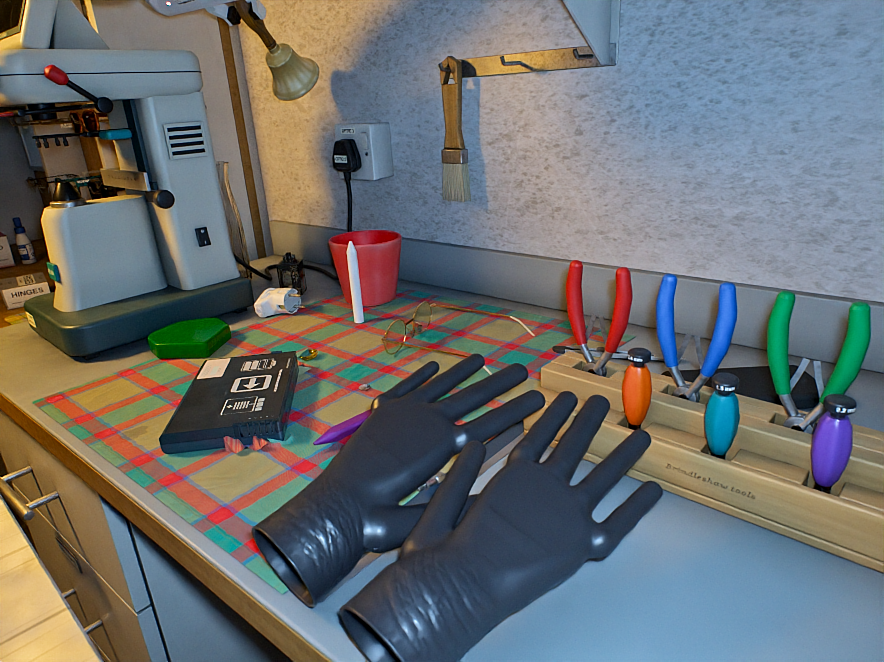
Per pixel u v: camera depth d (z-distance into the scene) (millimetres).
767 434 420
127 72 737
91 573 782
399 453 413
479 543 333
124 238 829
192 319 844
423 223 978
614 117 725
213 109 1118
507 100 811
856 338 383
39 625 337
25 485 889
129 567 675
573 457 387
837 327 628
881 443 400
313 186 1128
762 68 613
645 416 470
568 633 344
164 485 500
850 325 384
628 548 404
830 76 579
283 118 1122
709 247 701
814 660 319
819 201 617
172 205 779
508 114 816
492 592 313
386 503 391
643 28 673
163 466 527
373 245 852
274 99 1122
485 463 505
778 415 445
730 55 628
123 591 698
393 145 967
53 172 1605
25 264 1658
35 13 666
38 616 343
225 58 1116
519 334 766
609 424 476
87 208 791
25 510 725
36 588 364
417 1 853
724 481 422
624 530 351
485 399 464
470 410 458
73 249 786
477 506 355
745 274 685
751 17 605
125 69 735
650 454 456
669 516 431
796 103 604
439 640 290
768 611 350
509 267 874
